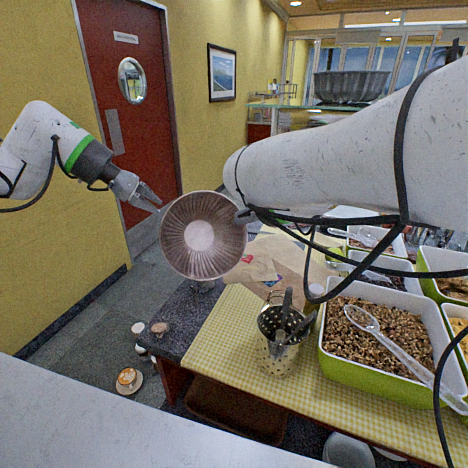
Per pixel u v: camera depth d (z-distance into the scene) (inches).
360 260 33.76
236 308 29.68
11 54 46.36
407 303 25.15
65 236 65.33
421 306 24.69
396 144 6.28
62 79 56.36
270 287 32.45
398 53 201.96
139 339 26.19
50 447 16.97
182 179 113.70
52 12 51.21
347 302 26.36
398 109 6.50
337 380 21.18
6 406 19.20
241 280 33.68
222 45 122.85
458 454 17.16
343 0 189.02
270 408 34.18
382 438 18.19
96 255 76.30
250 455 16.70
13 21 45.42
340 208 44.98
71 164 21.35
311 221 10.14
